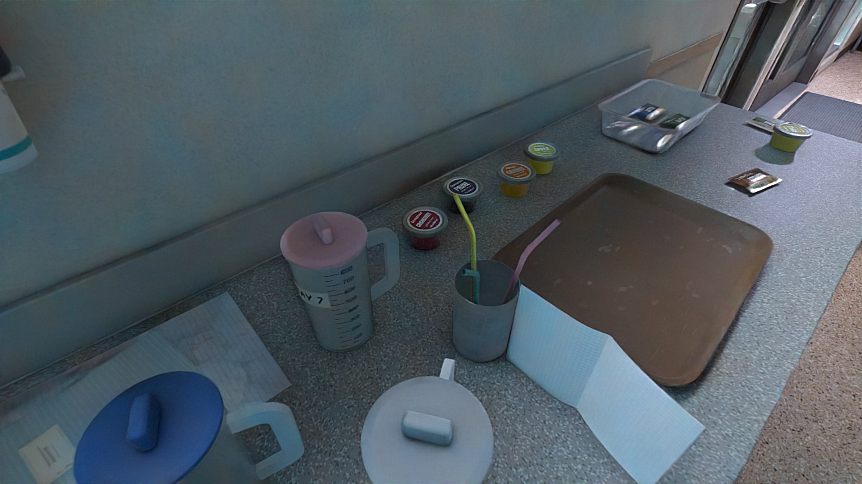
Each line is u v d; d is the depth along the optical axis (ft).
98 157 1.565
